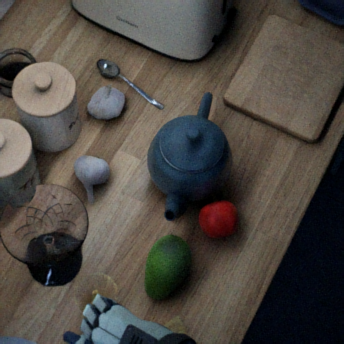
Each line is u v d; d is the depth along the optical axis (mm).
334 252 2145
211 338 1107
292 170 1230
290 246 2147
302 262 2128
